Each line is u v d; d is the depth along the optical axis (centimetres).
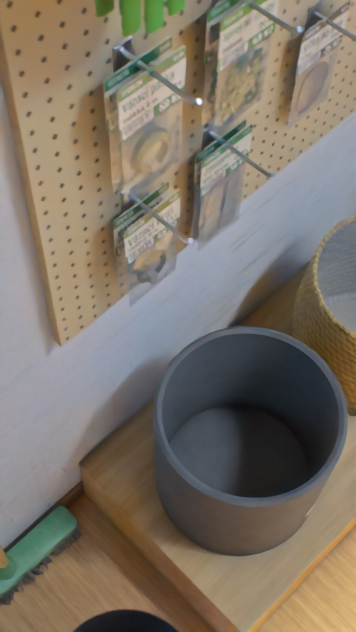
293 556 151.0
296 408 153.9
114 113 86.9
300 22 108.4
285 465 158.1
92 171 95.6
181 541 151.9
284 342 140.8
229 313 167.9
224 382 155.2
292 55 112.5
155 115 88.9
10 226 94.9
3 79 77.5
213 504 129.6
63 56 79.6
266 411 162.6
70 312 113.6
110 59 85.0
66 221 98.4
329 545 153.3
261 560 150.5
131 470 158.3
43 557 157.4
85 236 103.7
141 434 161.9
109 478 157.4
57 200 94.2
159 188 104.0
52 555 166.2
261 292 174.0
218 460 158.3
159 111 89.0
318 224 172.6
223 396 160.1
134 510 154.5
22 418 129.5
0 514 148.2
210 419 162.3
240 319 175.4
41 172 88.7
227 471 157.3
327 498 156.4
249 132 110.4
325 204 167.8
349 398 157.4
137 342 143.2
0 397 119.8
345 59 125.4
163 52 86.3
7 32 72.4
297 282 179.5
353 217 154.2
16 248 98.6
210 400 160.0
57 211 95.7
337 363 150.3
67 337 117.7
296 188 150.9
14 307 106.8
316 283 147.1
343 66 126.5
